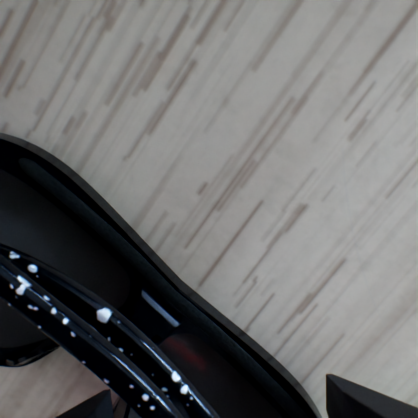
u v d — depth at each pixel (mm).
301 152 113
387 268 119
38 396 135
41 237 118
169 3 106
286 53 107
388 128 110
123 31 109
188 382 97
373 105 109
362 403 98
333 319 123
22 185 112
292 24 106
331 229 117
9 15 109
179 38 108
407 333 123
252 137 113
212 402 127
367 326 123
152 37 108
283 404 121
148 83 111
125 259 117
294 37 106
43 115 115
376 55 106
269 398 122
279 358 127
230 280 122
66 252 119
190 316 119
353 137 111
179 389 95
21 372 134
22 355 123
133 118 113
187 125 113
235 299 124
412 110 109
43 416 137
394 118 109
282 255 120
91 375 132
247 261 121
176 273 123
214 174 116
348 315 123
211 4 106
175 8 107
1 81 113
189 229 120
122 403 125
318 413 123
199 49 108
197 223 119
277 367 122
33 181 110
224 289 123
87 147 116
